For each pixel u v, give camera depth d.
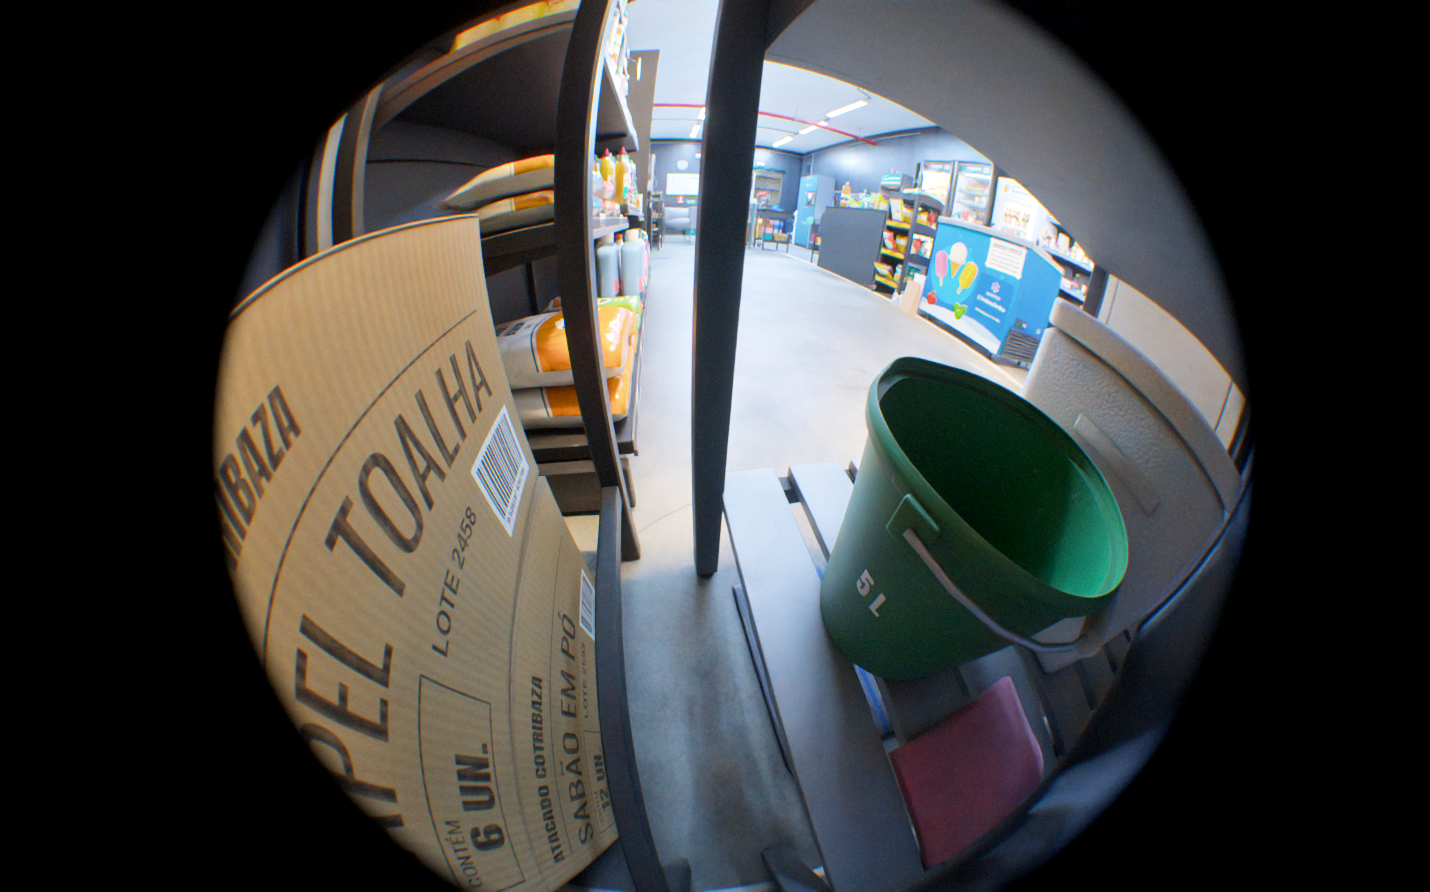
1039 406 0.220
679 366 1.083
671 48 1.555
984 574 0.091
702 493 0.365
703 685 0.367
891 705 0.191
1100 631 0.064
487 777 0.069
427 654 0.082
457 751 0.063
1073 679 0.149
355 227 0.135
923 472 0.281
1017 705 0.149
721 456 0.335
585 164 0.173
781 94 2.854
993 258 1.397
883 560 0.155
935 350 1.590
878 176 4.171
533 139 0.529
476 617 0.138
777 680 0.213
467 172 0.389
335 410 0.053
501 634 0.160
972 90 0.075
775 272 2.927
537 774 0.117
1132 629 0.150
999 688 0.170
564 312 0.251
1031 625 0.092
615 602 0.279
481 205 0.267
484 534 0.174
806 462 0.749
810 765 0.155
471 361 0.172
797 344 1.339
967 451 0.253
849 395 1.025
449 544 0.130
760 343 1.306
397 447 0.095
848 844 0.091
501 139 0.437
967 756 0.127
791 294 2.144
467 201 0.244
